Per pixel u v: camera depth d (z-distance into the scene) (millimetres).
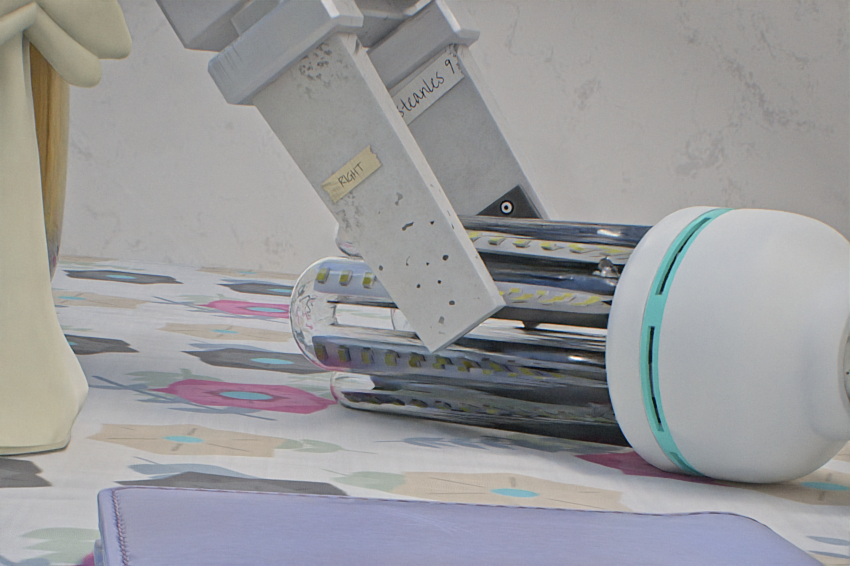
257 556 348
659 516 414
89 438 529
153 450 520
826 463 585
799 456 525
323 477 504
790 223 522
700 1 981
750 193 997
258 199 994
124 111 986
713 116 990
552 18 982
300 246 998
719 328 511
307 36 545
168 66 983
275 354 712
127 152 990
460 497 494
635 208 997
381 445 554
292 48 547
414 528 379
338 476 507
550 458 556
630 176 995
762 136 992
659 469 554
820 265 517
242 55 553
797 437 520
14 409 496
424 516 390
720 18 983
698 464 533
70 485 470
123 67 983
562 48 984
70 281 883
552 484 520
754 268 513
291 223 996
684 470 543
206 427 559
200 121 988
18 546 409
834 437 522
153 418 566
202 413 581
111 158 990
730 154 993
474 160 615
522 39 983
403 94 619
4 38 481
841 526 498
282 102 556
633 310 525
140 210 994
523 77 986
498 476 524
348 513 388
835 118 991
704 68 986
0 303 492
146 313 795
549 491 510
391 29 617
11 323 494
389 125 548
